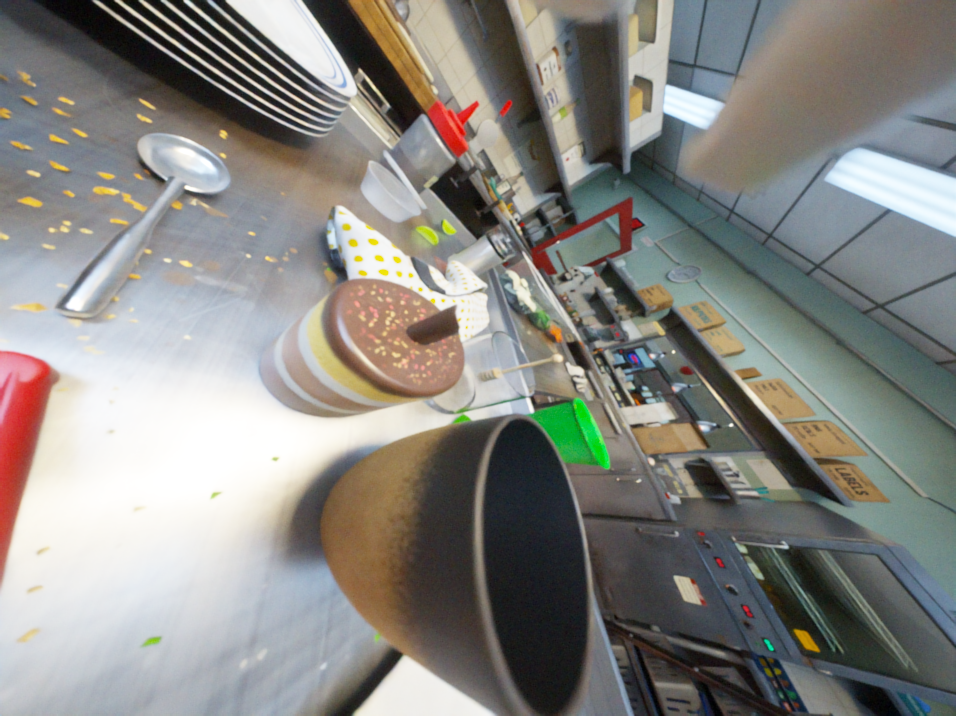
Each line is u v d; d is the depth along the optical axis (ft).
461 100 4.365
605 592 5.345
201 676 0.226
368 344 0.279
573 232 8.809
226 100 0.571
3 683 0.167
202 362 0.326
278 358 0.330
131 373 0.274
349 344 0.259
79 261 0.280
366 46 3.645
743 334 7.253
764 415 6.162
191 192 0.414
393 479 0.240
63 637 0.188
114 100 0.384
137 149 0.362
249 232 0.463
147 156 0.378
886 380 5.541
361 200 0.865
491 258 1.194
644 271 9.658
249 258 0.442
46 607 0.188
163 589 0.230
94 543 0.214
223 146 0.507
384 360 0.288
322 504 0.361
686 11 6.198
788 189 6.179
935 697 3.176
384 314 0.327
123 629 0.207
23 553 0.190
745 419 6.593
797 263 6.997
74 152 0.319
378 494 0.235
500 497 0.395
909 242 4.668
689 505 6.057
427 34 3.603
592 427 0.830
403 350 0.325
